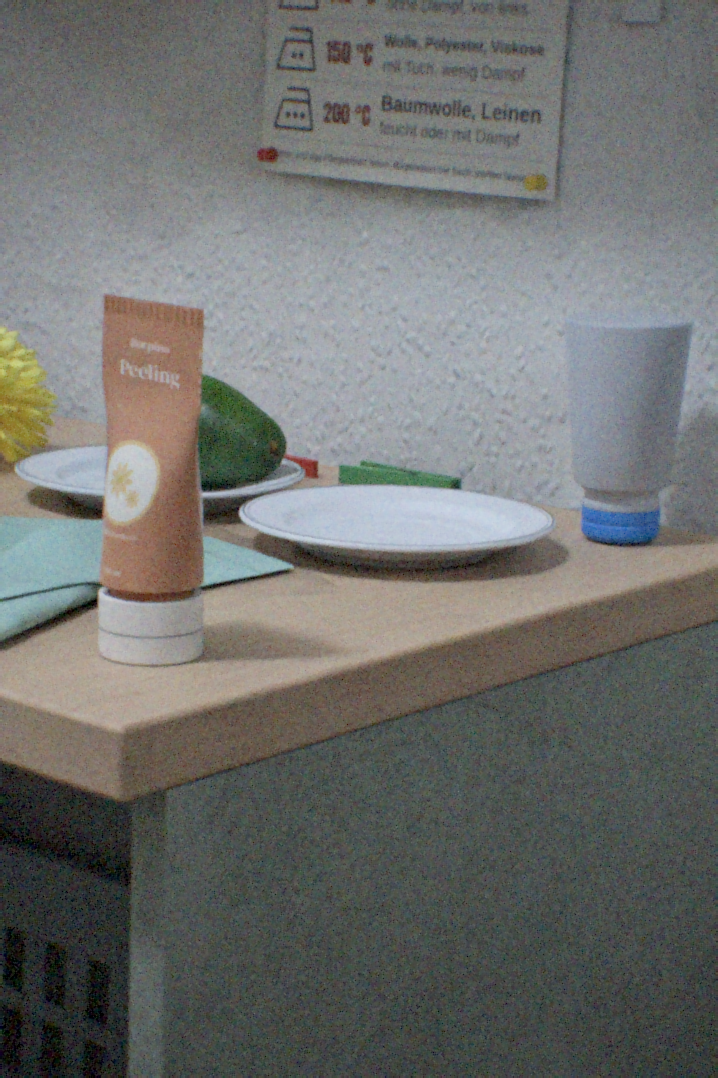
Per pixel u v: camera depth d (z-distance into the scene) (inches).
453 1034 36.84
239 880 32.05
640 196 44.44
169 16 52.27
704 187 43.46
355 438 50.26
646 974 41.38
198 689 31.53
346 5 48.41
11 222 56.91
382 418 49.66
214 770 31.15
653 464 41.65
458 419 48.24
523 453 47.22
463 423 48.17
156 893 31.00
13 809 60.09
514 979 37.99
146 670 32.43
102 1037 54.74
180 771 30.61
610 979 40.42
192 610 32.81
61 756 30.47
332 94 49.00
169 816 30.70
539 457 46.95
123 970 54.23
